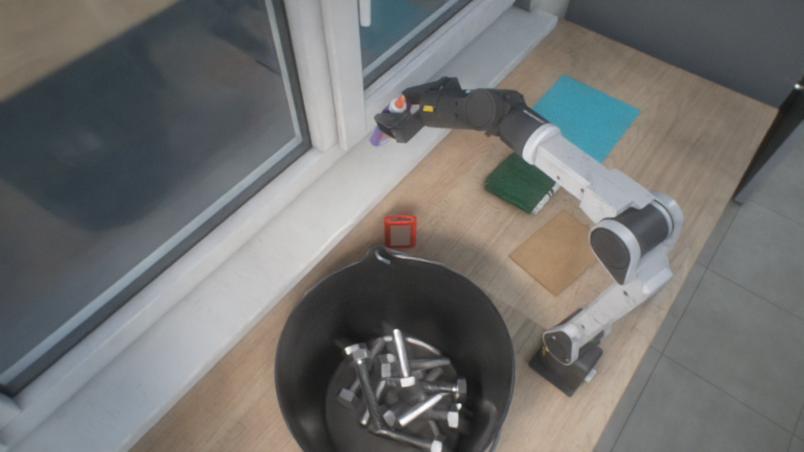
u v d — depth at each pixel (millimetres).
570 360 838
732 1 1292
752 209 2299
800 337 1975
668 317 2011
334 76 880
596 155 1250
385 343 983
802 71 1300
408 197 1177
